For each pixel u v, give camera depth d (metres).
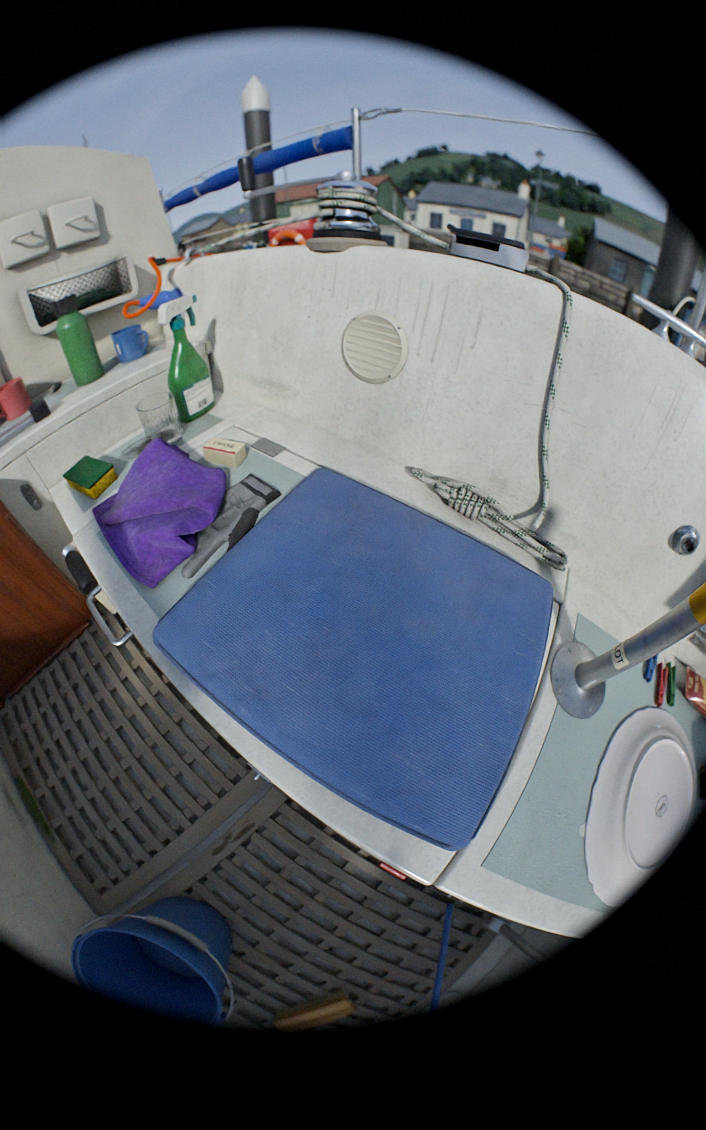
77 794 0.431
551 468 0.333
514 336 0.290
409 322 0.380
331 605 0.295
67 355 0.509
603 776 0.160
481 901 0.117
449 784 0.178
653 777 0.120
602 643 0.269
